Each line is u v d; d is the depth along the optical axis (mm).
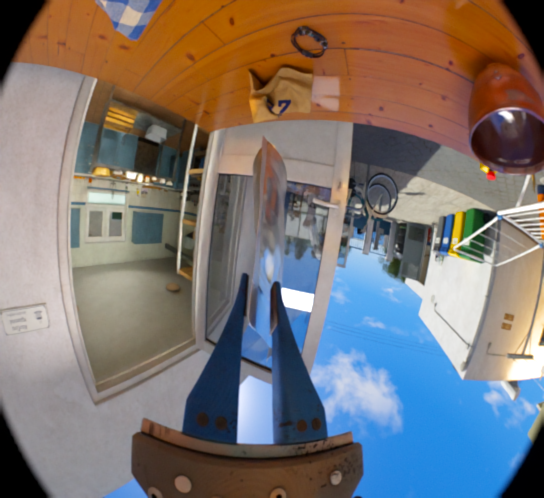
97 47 154
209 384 57
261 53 338
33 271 200
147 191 3702
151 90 458
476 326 1781
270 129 944
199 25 236
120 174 1632
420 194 2949
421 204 3513
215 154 1046
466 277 2532
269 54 339
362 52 256
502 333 1192
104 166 1313
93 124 1756
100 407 448
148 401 785
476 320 1830
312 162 883
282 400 64
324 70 357
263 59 360
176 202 4737
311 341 946
